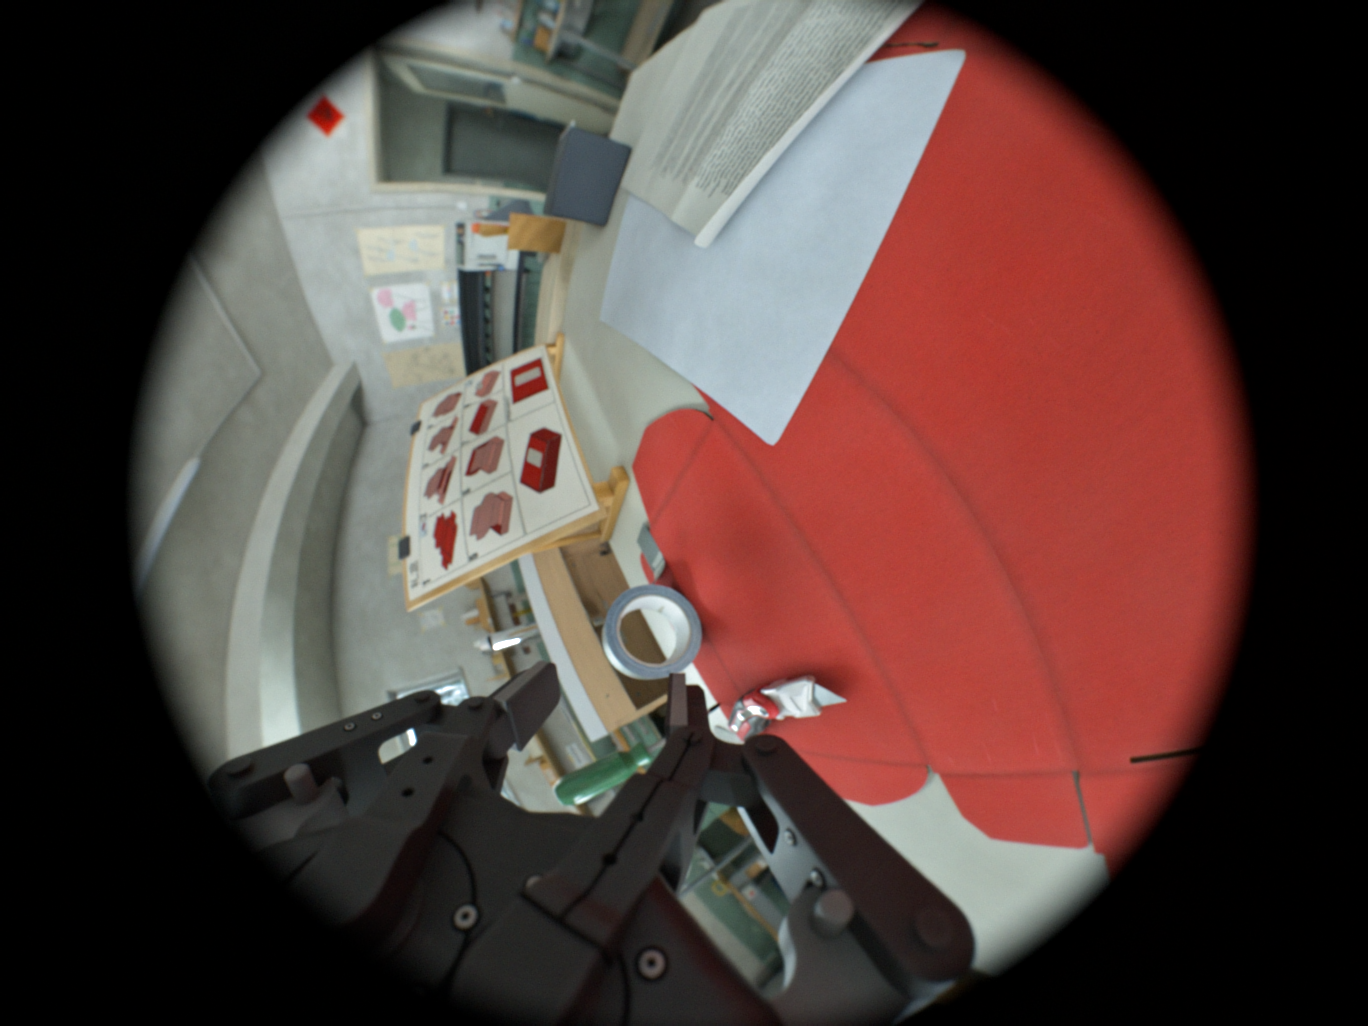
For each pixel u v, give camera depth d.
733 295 0.121
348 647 0.905
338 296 0.775
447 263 1.278
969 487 0.063
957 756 0.061
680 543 0.226
